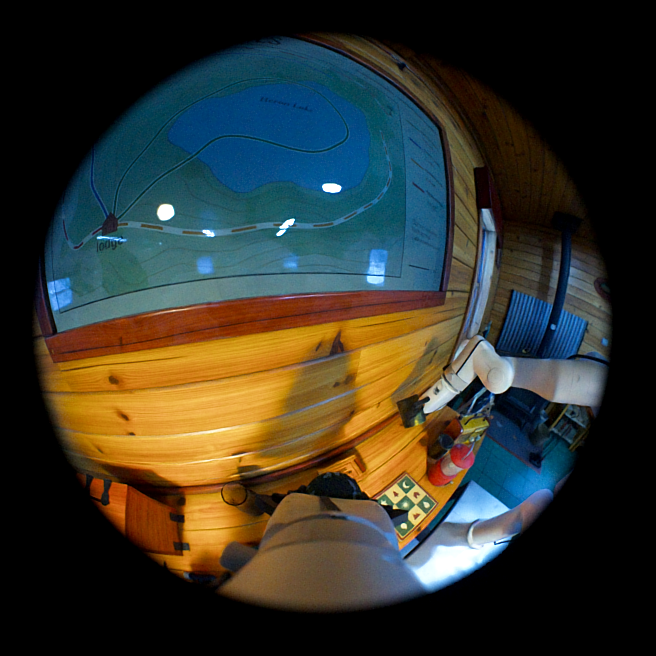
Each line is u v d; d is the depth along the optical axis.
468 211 0.454
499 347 1.657
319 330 0.280
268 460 0.356
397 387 0.538
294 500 0.092
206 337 0.174
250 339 0.227
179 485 0.232
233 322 0.186
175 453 0.208
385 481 0.386
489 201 0.417
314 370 0.307
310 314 0.236
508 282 1.437
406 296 0.334
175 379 0.183
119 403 0.126
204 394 0.214
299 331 0.262
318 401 0.348
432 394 0.340
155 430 0.175
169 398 0.183
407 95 0.127
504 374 0.184
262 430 0.302
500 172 0.507
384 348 0.397
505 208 0.955
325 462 0.475
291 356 0.271
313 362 0.301
